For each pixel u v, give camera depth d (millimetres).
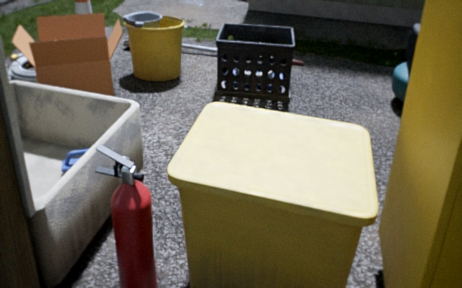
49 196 1010
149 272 1079
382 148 1826
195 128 1095
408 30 3455
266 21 3558
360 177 934
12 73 2324
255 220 919
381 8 3552
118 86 2306
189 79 2422
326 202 855
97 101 1496
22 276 955
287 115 1175
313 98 2250
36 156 1543
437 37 820
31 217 980
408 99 1015
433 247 711
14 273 927
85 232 1185
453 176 654
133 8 3799
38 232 1000
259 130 1103
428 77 854
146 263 1059
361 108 2163
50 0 3956
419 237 788
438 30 819
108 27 3263
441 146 718
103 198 1269
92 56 1911
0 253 908
